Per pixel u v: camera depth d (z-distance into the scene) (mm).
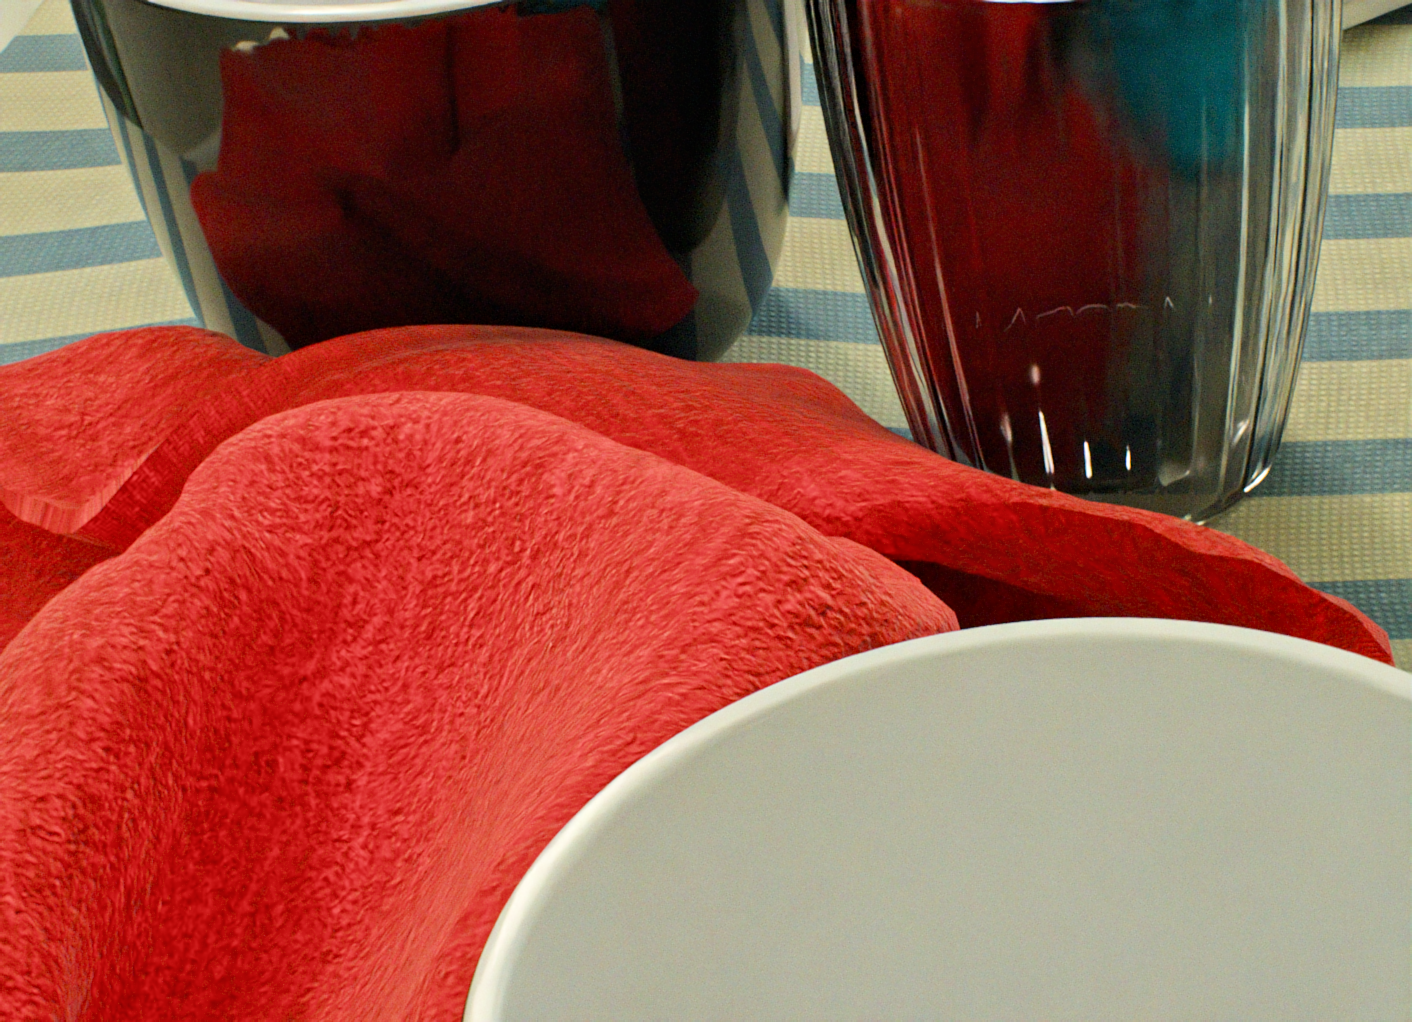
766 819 312
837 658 329
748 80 444
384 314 441
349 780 348
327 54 419
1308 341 473
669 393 420
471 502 355
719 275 457
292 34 418
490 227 433
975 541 398
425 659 352
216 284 452
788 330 488
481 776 338
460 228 432
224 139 431
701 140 441
